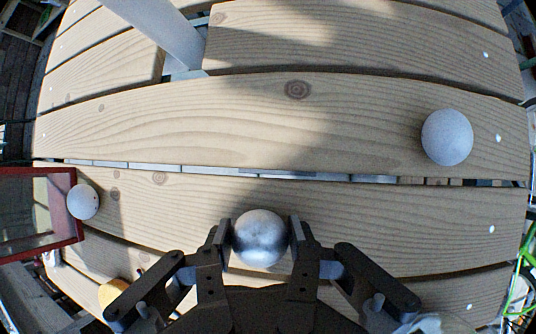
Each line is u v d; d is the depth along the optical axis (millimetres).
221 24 178
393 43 147
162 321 74
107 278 213
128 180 199
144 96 195
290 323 57
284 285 86
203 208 181
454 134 103
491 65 122
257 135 171
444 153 111
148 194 193
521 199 115
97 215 213
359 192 155
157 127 190
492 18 114
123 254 204
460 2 125
